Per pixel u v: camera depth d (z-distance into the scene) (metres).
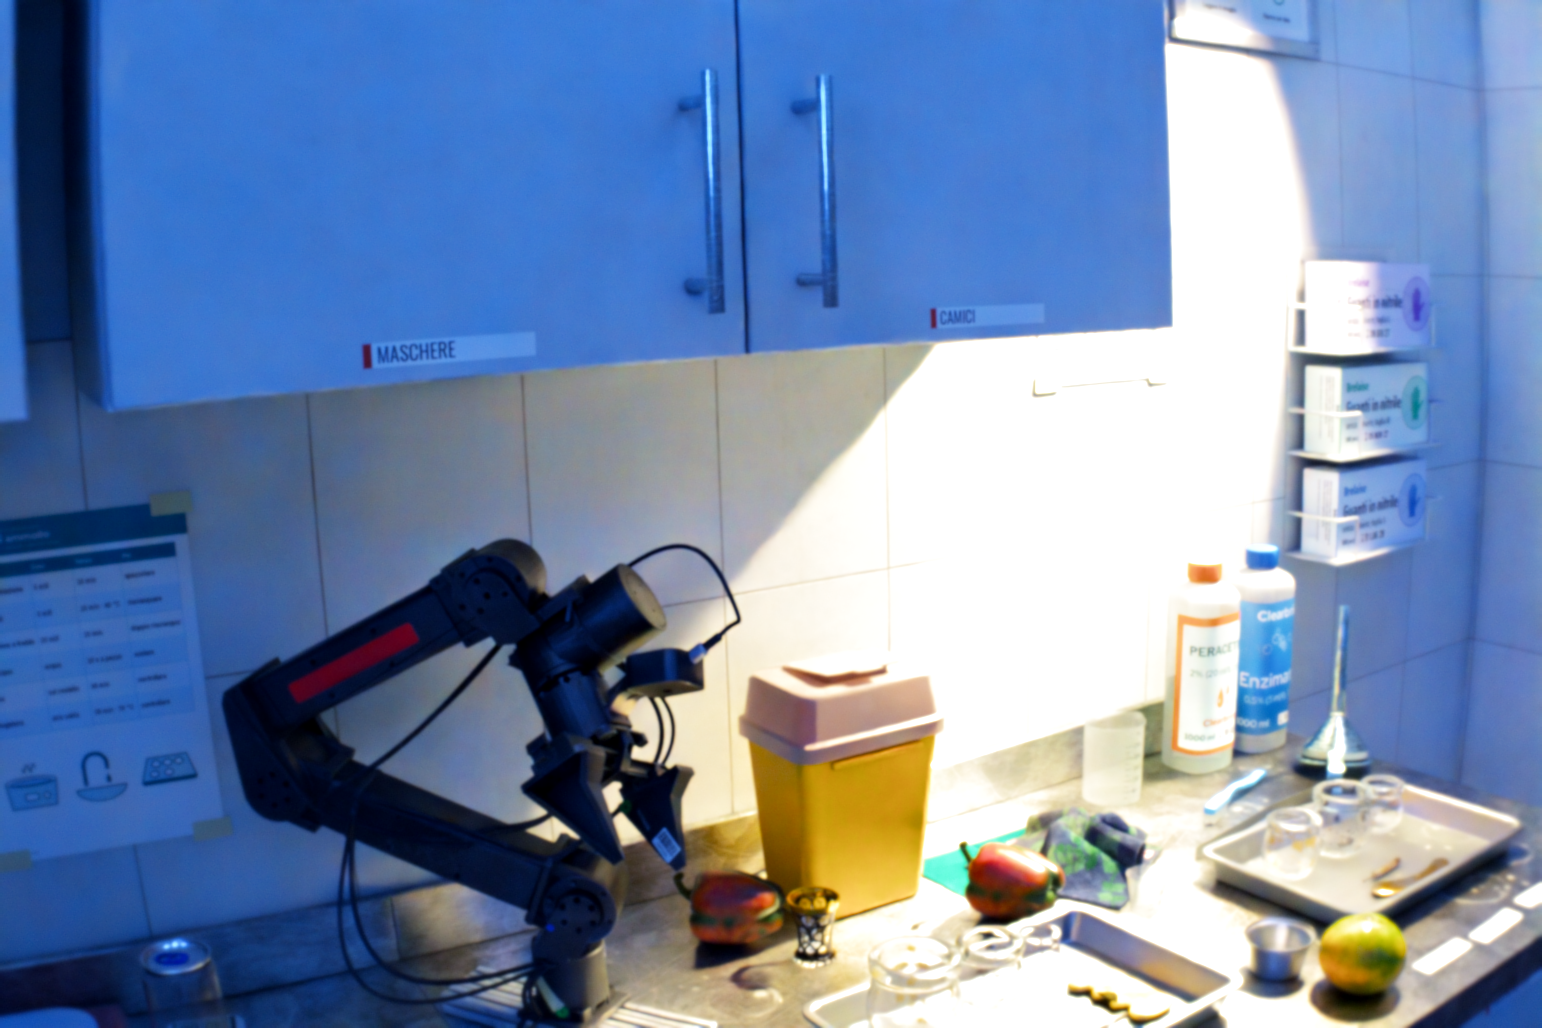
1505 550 2.108
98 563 1.108
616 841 0.974
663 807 1.068
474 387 1.267
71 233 1.016
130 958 1.137
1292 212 1.814
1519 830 1.352
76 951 1.117
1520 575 2.087
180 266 0.824
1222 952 1.231
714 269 0.968
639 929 1.344
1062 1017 1.139
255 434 1.169
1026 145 1.151
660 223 0.990
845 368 1.470
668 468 1.379
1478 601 2.162
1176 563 1.766
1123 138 1.207
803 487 1.461
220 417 1.151
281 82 0.840
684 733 1.423
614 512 1.355
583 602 1.068
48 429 1.075
